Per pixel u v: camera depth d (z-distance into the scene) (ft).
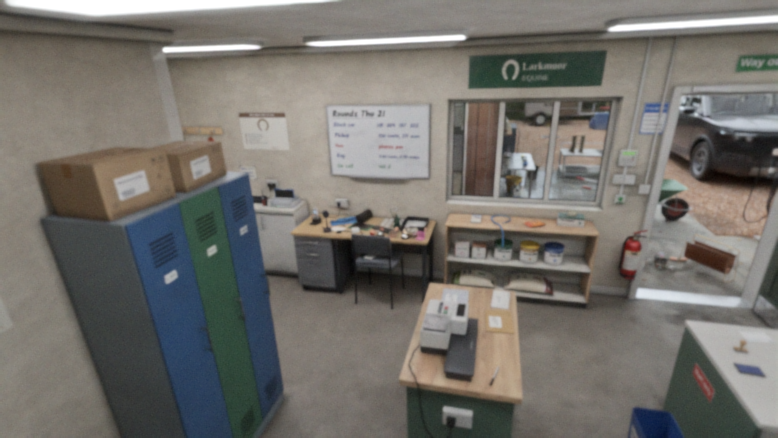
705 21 7.730
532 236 14.350
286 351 12.065
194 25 7.002
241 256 8.043
